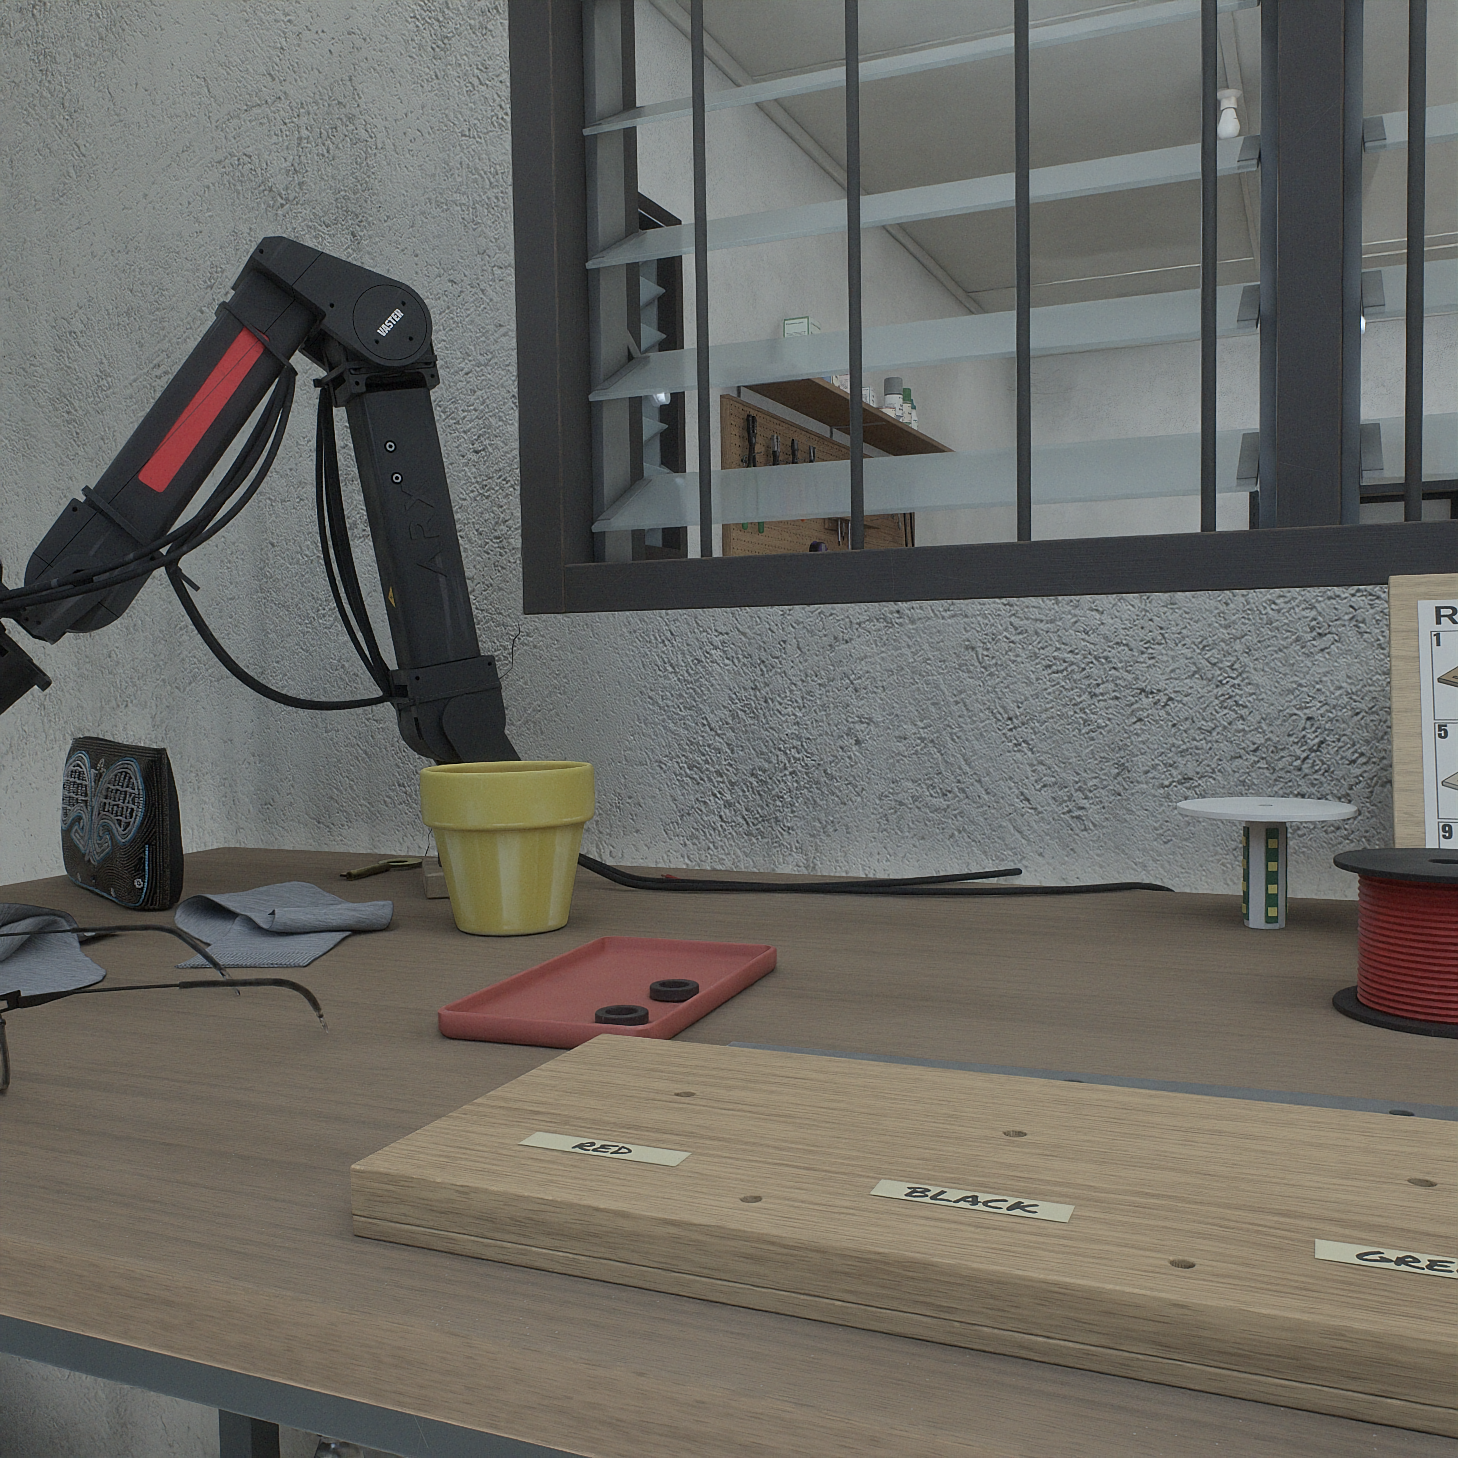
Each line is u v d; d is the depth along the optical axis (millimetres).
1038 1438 277
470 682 940
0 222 1354
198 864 1129
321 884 1012
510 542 1144
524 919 800
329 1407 394
